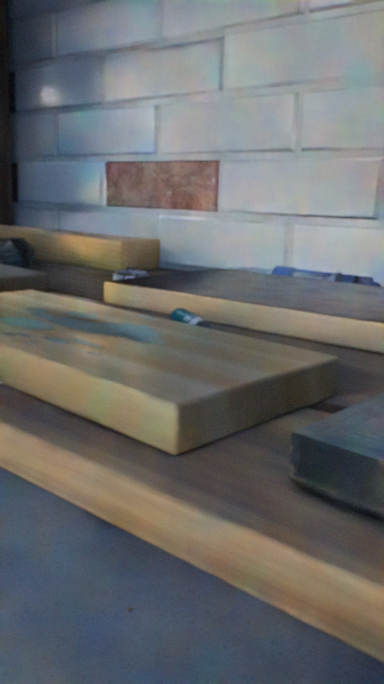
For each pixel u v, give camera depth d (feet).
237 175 2.646
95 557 1.885
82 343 0.999
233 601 1.701
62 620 1.602
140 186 3.016
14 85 3.551
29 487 2.317
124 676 1.423
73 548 1.929
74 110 3.264
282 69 2.439
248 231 2.650
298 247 2.506
